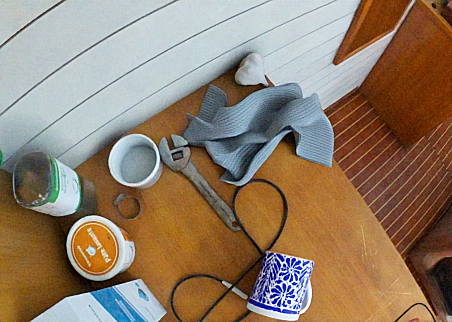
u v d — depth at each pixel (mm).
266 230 494
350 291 452
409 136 1397
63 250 443
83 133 466
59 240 452
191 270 472
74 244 410
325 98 1305
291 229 494
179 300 454
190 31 424
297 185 519
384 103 1459
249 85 585
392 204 1383
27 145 387
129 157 533
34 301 272
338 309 442
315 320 437
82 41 312
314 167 529
